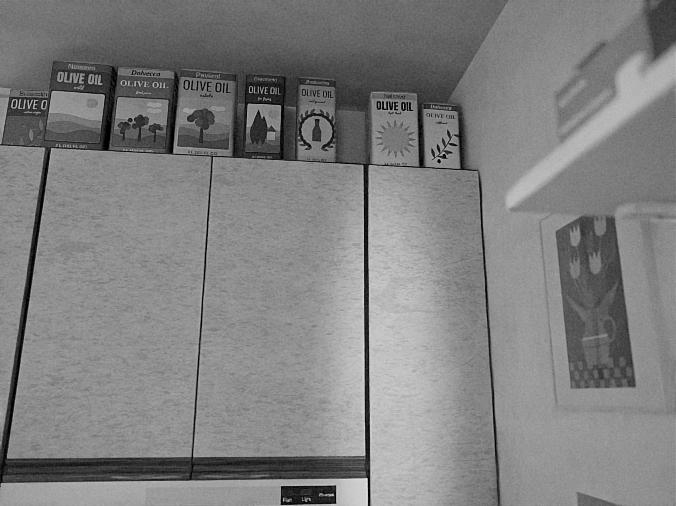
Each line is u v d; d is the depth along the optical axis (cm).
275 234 132.0
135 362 121.2
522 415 114.4
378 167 139.4
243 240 130.7
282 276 129.7
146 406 119.2
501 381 125.4
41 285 122.7
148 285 125.5
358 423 123.7
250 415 121.3
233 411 121.1
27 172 128.5
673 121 35.5
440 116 151.9
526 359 113.5
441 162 148.5
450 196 139.9
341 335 128.0
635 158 41.0
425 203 138.6
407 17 134.9
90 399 118.2
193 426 119.5
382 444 123.2
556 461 100.3
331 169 137.8
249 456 119.3
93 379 119.3
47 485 113.6
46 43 145.6
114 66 155.6
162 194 131.1
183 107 141.6
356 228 134.8
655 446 74.8
